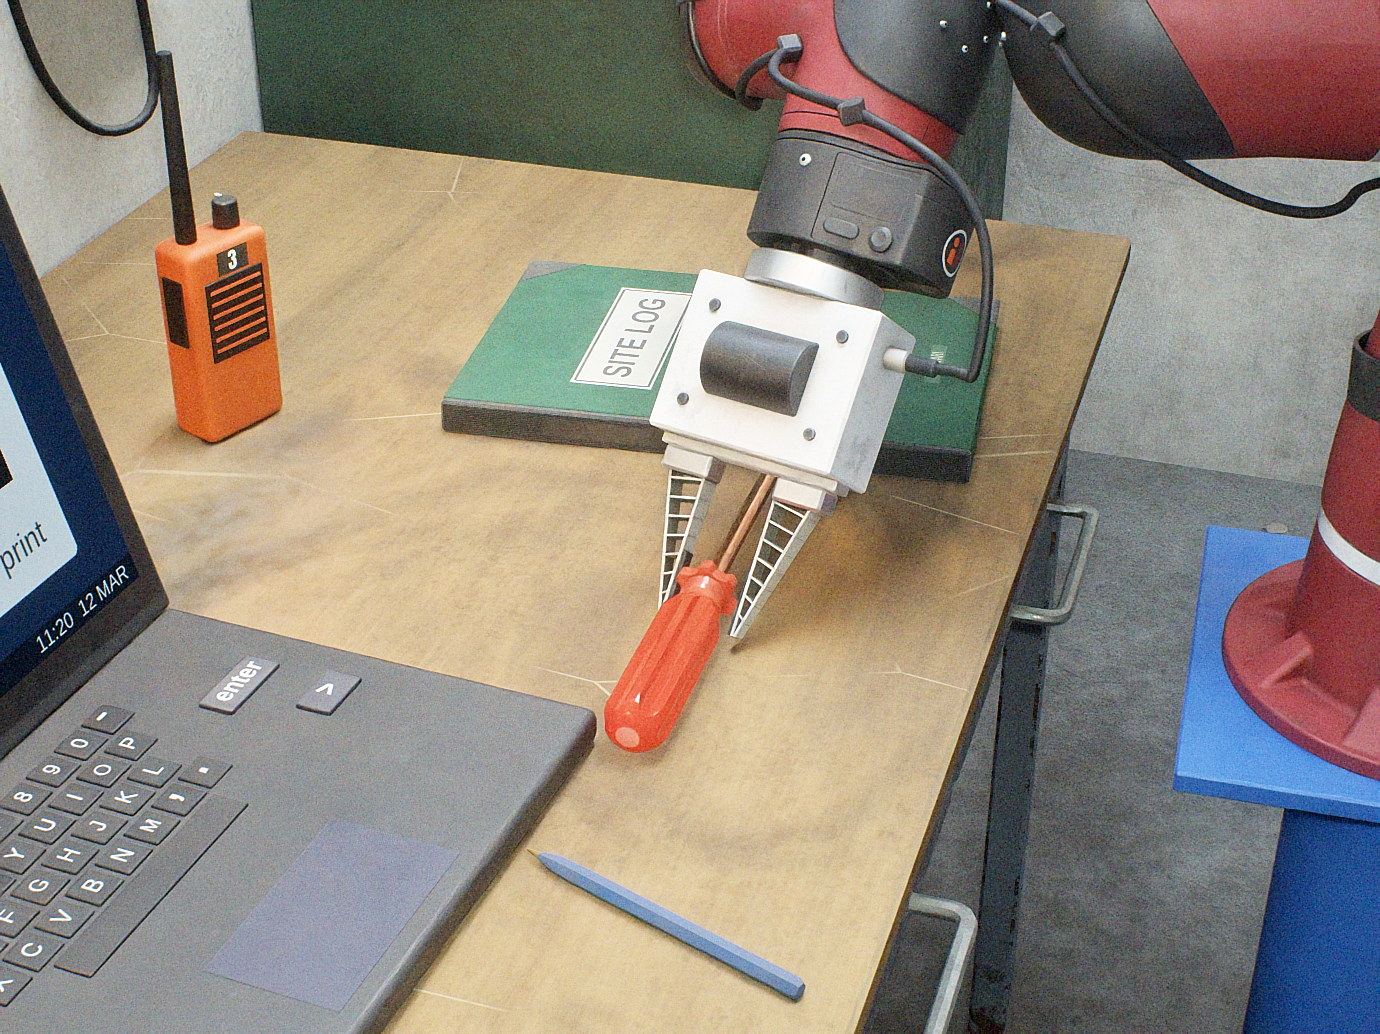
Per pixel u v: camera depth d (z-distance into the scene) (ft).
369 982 2.666
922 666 3.368
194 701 3.179
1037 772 7.142
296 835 2.913
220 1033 2.589
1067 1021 6.139
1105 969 6.325
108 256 4.726
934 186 3.286
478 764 3.049
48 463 3.166
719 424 3.391
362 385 4.191
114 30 4.785
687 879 2.931
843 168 3.321
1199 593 3.817
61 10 4.574
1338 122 3.203
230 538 3.698
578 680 3.335
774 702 3.285
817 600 3.531
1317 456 8.720
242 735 3.107
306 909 2.782
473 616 3.489
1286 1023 3.878
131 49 4.866
